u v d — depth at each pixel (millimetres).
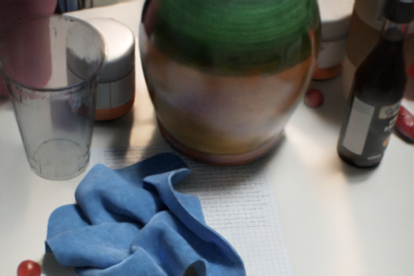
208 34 773
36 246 826
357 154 889
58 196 863
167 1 789
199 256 781
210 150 873
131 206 829
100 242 811
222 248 822
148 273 774
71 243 798
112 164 890
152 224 808
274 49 782
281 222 860
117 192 833
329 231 857
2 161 884
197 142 865
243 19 768
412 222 870
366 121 856
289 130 933
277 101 818
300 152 916
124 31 886
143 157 898
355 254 843
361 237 855
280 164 904
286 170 900
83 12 1023
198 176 888
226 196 875
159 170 886
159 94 836
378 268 835
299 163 907
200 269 793
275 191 883
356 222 866
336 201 880
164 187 820
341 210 873
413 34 879
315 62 832
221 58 778
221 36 771
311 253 840
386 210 877
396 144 930
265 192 881
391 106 843
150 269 774
